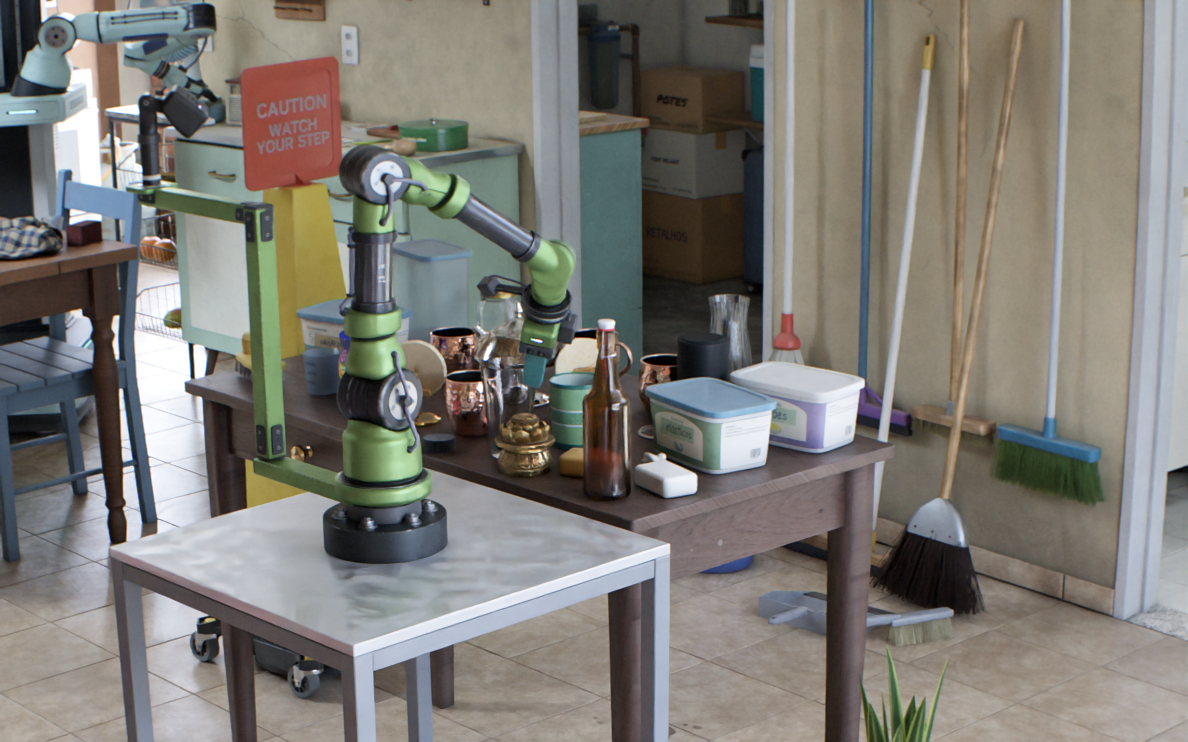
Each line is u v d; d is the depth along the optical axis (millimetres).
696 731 4392
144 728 3211
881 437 5111
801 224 5310
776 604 4923
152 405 6783
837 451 3451
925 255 5045
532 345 3126
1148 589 4924
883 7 4902
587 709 4506
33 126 6411
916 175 4912
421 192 2871
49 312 5221
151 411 6717
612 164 6407
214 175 6382
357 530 2999
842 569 3554
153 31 6117
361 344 2934
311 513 3221
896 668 4674
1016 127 4728
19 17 6277
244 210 3028
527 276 6138
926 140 4934
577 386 3417
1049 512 4993
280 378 3127
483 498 3266
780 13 5145
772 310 5470
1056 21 4550
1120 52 4451
